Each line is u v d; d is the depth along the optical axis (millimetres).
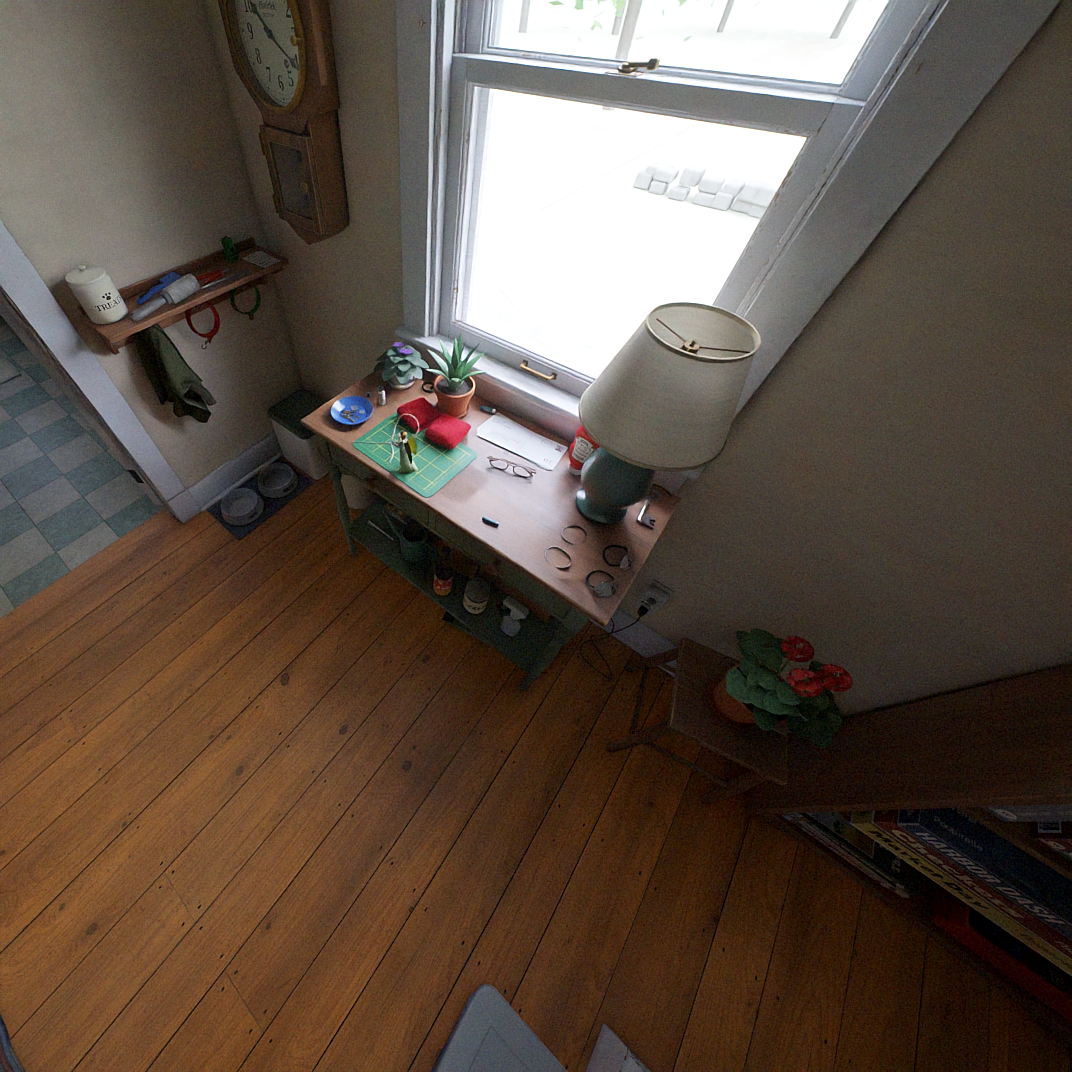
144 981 1140
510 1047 905
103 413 1511
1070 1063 1051
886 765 1005
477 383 1354
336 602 1793
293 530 2014
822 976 1139
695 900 1231
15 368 2781
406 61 912
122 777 1420
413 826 1337
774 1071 1044
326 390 2062
